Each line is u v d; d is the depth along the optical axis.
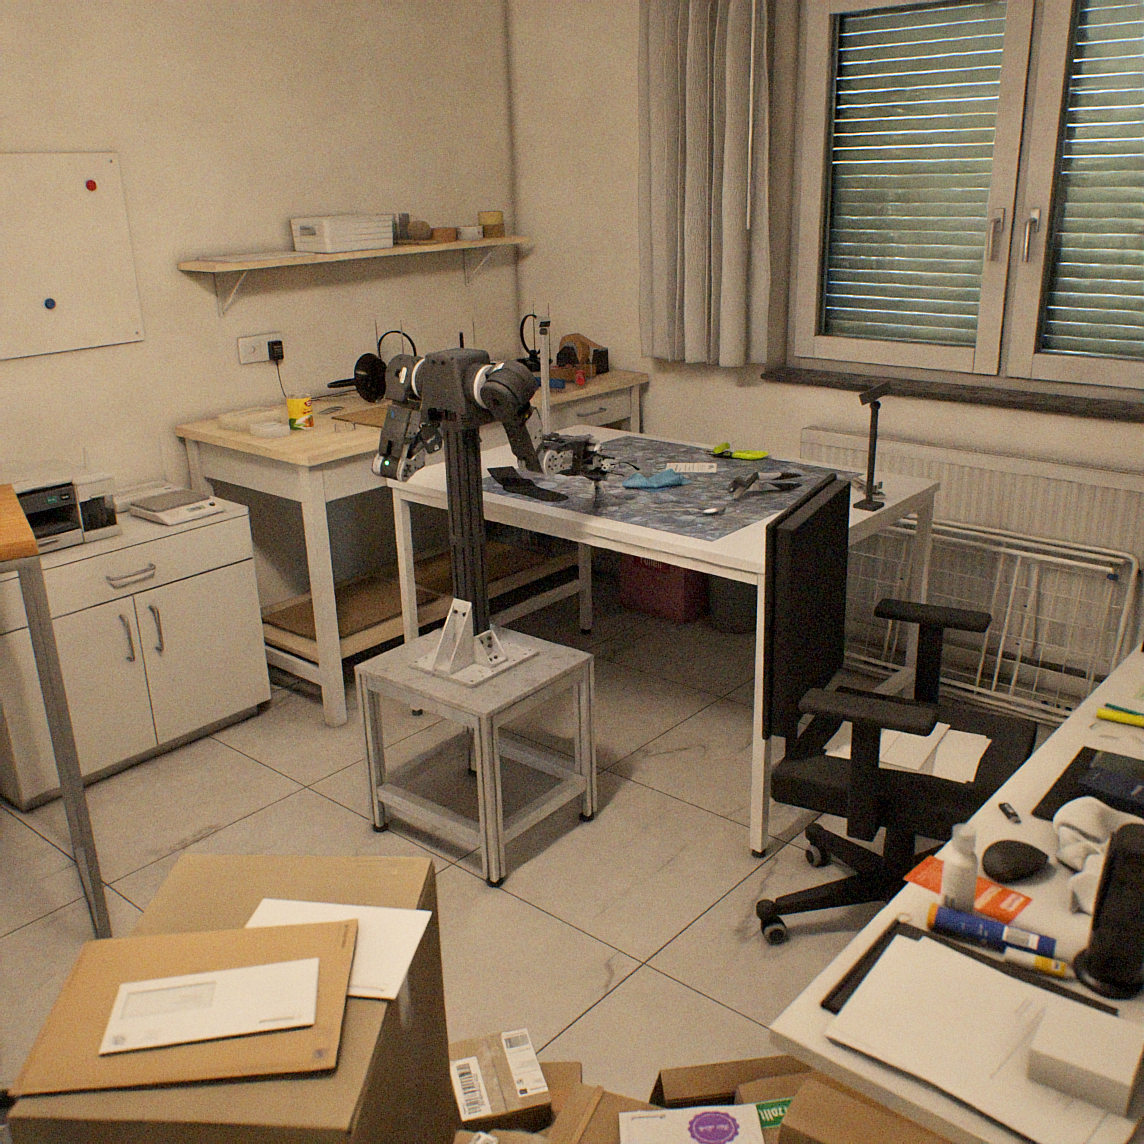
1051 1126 1.129
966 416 3.643
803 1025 1.285
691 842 2.918
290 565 4.165
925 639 2.612
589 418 4.207
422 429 2.815
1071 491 3.394
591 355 4.596
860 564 3.928
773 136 3.834
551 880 2.779
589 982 2.429
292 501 4.115
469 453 2.667
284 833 3.008
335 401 4.001
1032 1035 1.246
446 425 2.655
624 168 4.248
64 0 3.186
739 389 4.178
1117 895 1.277
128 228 3.444
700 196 3.863
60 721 2.333
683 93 3.781
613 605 4.497
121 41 3.327
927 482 3.180
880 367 3.952
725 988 2.400
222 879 1.561
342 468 3.388
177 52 3.460
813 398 3.987
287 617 3.911
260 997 1.309
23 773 3.059
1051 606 3.464
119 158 3.392
